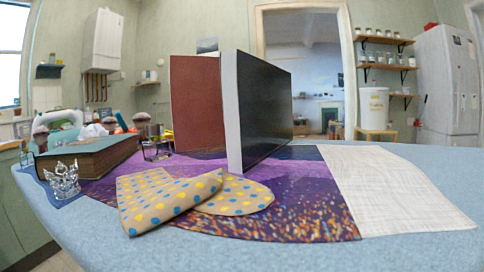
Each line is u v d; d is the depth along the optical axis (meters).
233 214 0.126
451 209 0.081
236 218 0.123
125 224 0.095
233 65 0.193
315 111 5.533
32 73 0.813
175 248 0.091
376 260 0.069
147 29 2.173
